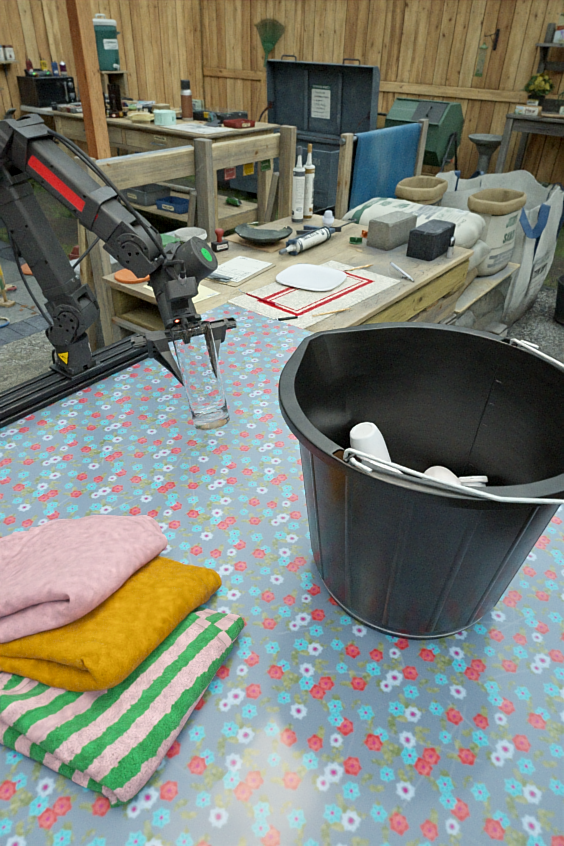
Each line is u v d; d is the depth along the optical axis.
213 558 0.743
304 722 0.570
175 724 0.539
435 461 0.785
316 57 6.553
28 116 0.864
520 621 0.674
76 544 0.673
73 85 5.895
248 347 1.235
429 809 0.509
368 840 0.488
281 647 0.638
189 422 0.996
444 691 0.600
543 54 5.089
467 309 2.838
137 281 1.840
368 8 5.980
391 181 3.323
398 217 2.200
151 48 6.882
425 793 0.519
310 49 6.556
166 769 0.531
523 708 0.587
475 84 5.674
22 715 0.527
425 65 5.881
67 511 0.807
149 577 0.656
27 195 0.914
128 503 0.824
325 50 6.453
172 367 0.891
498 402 0.705
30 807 0.502
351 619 0.671
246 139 2.362
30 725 0.520
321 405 0.695
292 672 0.614
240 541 0.768
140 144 4.293
